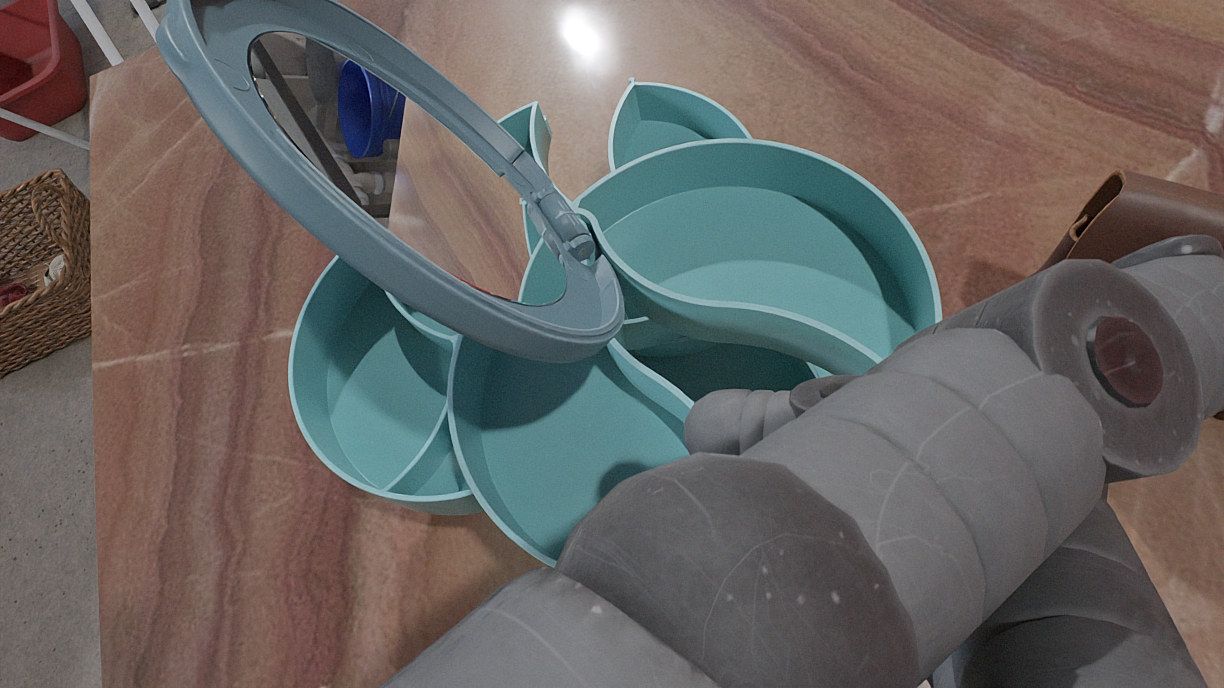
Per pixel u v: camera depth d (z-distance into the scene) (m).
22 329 1.259
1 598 1.162
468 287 0.110
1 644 1.127
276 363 0.308
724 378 0.259
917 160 0.292
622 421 0.187
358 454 0.222
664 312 0.187
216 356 0.316
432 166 0.149
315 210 0.099
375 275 0.104
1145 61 0.291
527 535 0.179
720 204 0.209
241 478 0.288
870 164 0.295
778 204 0.205
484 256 0.137
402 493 0.209
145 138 0.386
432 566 0.259
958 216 0.278
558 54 0.353
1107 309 0.052
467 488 0.211
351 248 0.101
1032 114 0.291
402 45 0.177
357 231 0.100
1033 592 0.054
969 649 0.056
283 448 0.291
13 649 1.120
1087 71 0.294
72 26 1.803
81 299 1.267
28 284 1.437
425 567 0.260
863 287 0.190
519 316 0.116
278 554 0.272
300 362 0.221
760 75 0.325
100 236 0.361
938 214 0.280
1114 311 0.052
